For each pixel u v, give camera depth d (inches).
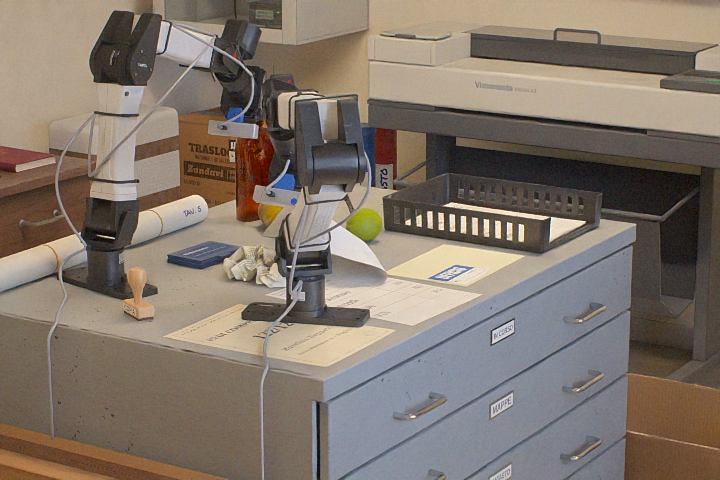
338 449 107.32
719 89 190.27
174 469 110.82
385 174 227.75
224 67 129.94
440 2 230.71
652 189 206.54
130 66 120.13
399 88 211.05
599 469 140.53
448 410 118.32
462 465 121.01
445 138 219.41
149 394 112.28
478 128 206.60
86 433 115.84
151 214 135.31
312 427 106.10
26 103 224.88
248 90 134.02
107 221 121.95
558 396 132.40
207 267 128.39
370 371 109.26
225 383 108.85
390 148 227.13
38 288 123.33
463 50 212.99
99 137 122.11
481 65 208.55
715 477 143.36
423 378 114.92
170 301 120.32
